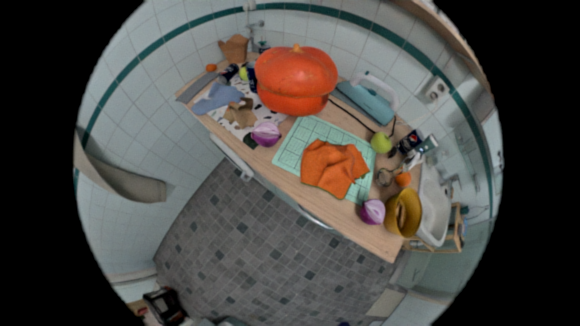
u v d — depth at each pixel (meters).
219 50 0.527
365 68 0.432
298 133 0.389
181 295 0.602
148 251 0.646
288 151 0.364
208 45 0.445
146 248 0.616
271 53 0.257
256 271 0.902
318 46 0.477
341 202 0.319
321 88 0.260
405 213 0.301
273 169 0.345
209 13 0.272
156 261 0.719
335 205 0.315
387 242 0.271
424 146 0.315
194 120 0.730
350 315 0.644
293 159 0.356
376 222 0.245
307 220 1.117
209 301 0.667
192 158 0.904
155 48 0.204
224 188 1.187
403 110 0.443
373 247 0.268
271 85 0.261
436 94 0.238
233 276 0.856
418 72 0.256
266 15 0.414
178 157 0.761
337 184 0.331
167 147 0.629
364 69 0.439
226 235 1.015
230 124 0.393
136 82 0.227
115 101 0.155
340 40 0.388
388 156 0.383
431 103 0.294
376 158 0.376
